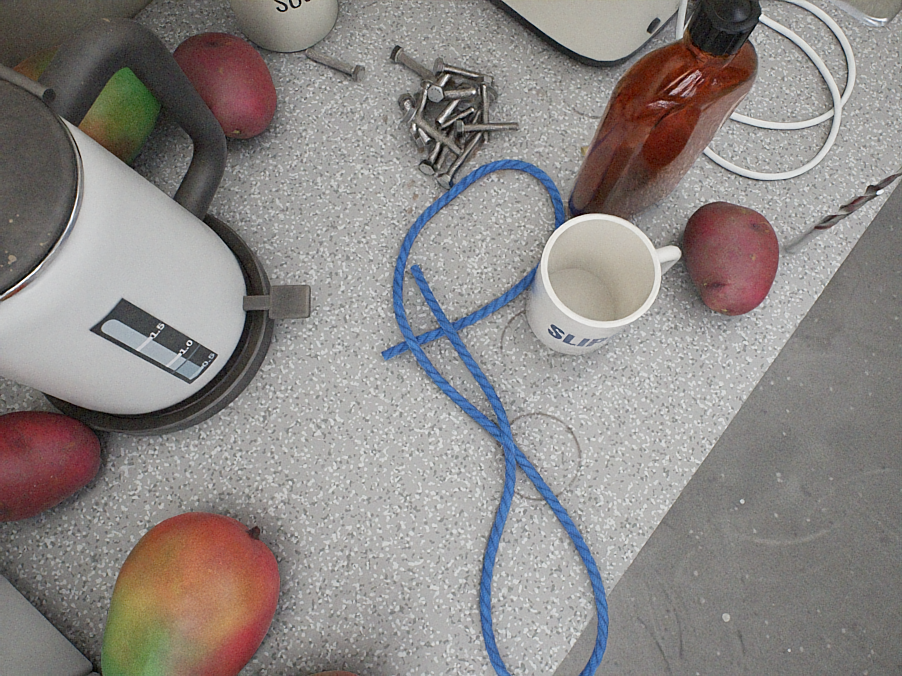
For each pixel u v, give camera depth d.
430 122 0.526
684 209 0.516
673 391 0.478
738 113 0.540
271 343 0.474
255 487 0.448
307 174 0.510
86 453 0.414
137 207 0.318
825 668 1.280
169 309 0.353
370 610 0.431
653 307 0.494
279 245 0.494
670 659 1.273
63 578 0.429
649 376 0.480
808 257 0.510
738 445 1.385
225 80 0.456
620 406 0.473
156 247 0.331
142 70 0.333
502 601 0.436
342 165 0.513
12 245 0.256
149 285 0.330
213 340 0.407
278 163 0.511
